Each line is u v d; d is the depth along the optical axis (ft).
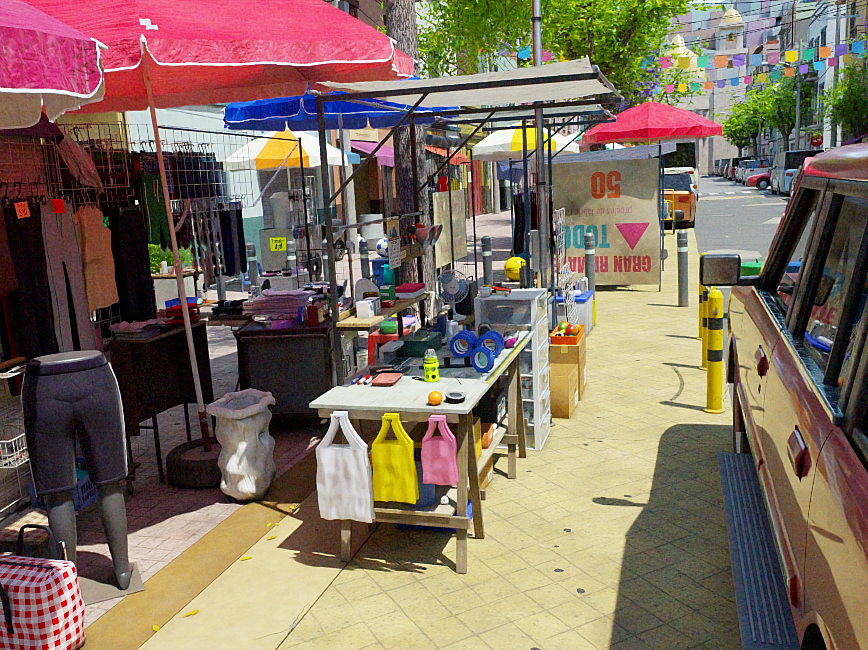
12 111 9.156
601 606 10.231
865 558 4.158
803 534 5.833
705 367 21.620
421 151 24.555
